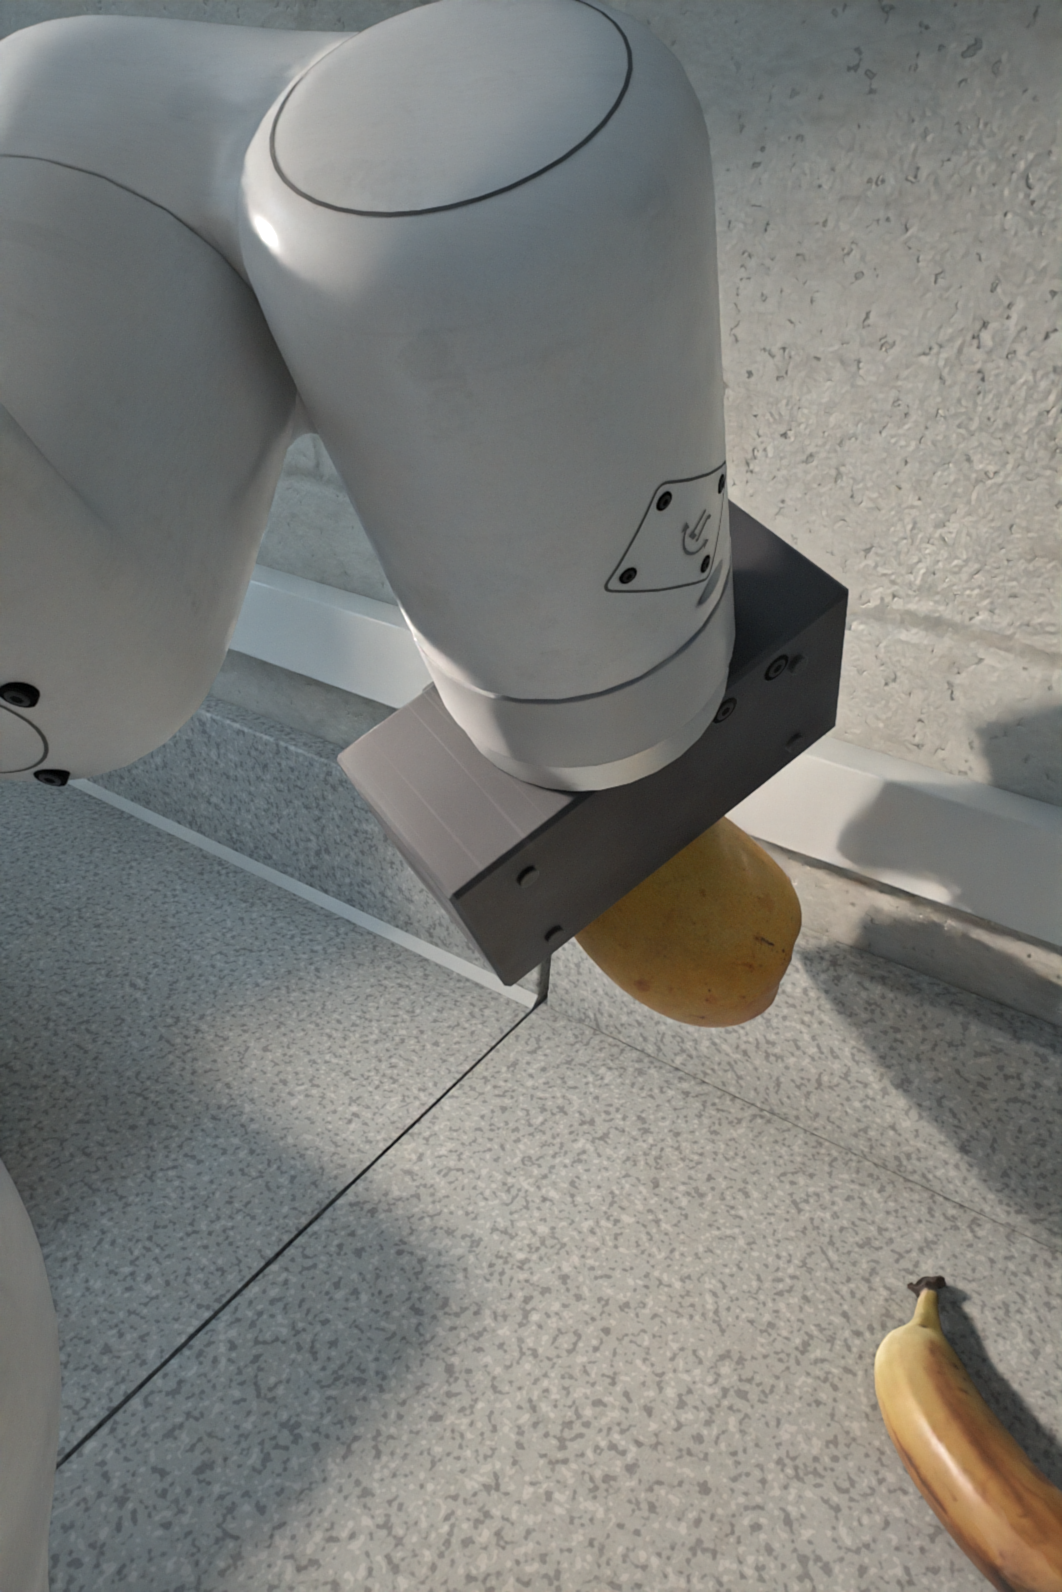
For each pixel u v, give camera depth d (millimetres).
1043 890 371
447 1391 368
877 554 384
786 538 400
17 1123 458
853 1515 341
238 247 177
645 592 207
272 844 616
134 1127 460
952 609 377
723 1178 454
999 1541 312
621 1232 428
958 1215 444
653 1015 503
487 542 187
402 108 156
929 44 318
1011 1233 438
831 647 297
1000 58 310
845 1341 393
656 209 151
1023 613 364
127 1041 504
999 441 348
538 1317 394
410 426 167
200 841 650
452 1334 386
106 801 688
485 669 225
